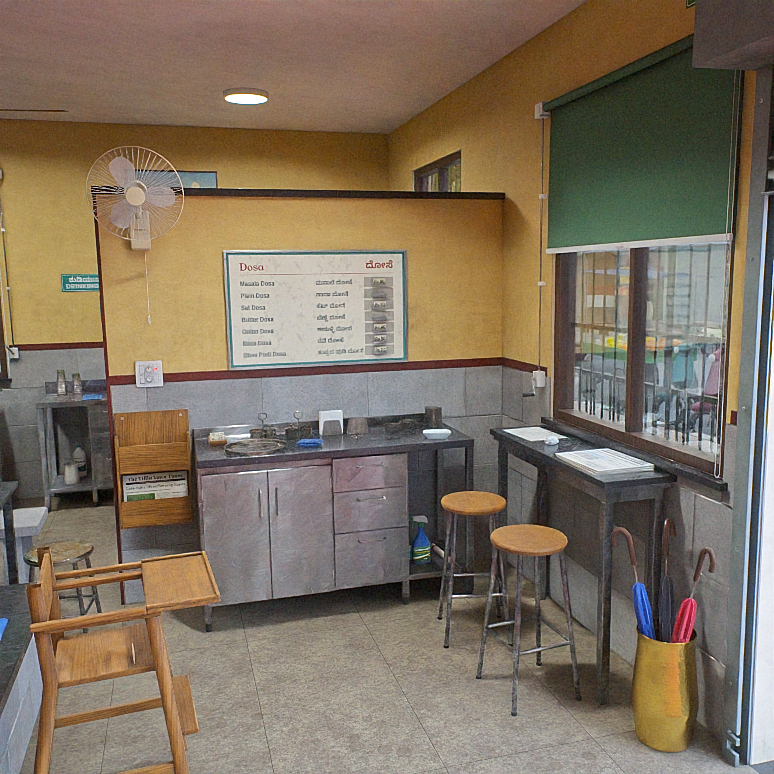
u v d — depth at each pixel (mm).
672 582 2962
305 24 3794
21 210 6025
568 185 3744
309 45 4136
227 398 4225
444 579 3858
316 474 3861
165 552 4248
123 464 4049
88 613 4122
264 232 4163
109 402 4056
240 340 4189
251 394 4259
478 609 4084
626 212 3284
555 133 3849
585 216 3606
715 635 2914
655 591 3166
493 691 3284
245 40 4035
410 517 4227
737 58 2341
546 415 4136
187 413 4165
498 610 3971
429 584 4423
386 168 6767
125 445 4099
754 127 2501
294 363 4288
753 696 2746
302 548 3894
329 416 4229
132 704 2807
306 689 3324
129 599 4230
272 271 4186
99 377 6344
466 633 3814
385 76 4797
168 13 3616
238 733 3015
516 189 4349
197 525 4276
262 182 6493
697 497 2966
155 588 2529
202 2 3478
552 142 3883
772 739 2797
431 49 4244
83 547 3806
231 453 3801
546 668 3468
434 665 3508
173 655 3645
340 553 3954
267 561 3853
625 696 3234
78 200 6125
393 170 6655
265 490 3800
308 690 3315
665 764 2790
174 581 2584
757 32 2162
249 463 3759
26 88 4993
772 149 2480
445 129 5383
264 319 4209
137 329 4052
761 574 2682
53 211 6087
